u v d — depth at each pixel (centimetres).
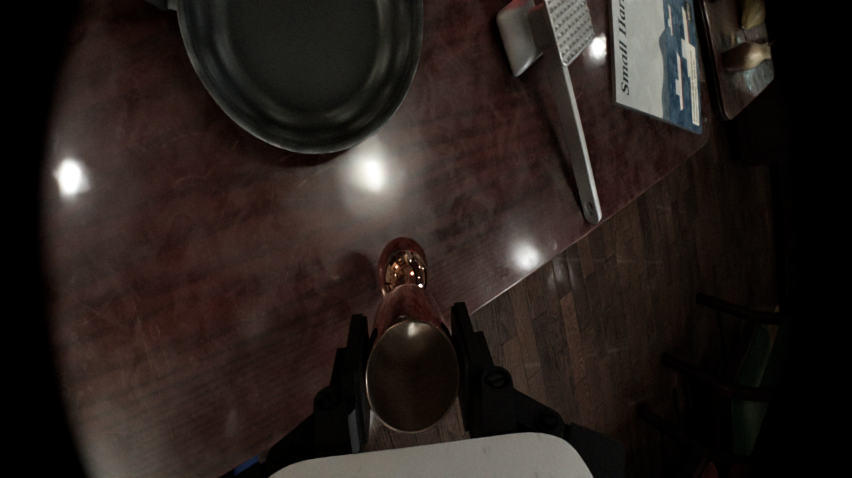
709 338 188.1
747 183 217.5
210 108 26.9
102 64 23.2
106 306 23.5
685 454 178.1
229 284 27.5
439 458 9.4
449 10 36.6
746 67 63.0
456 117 36.9
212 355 26.9
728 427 138.1
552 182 42.9
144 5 24.5
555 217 43.1
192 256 26.3
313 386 30.4
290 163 29.7
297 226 29.9
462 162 37.2
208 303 26.8
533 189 41.5
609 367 144.2
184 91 26.0
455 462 9.3
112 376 23.5
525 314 123.3
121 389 23.8
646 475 159.6
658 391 162.4
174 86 25.7
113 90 23.6
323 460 9.7
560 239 43.5
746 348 141.6
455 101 36.8
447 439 109.3
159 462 24.8
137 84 24.4
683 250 172.3
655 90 52.4
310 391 30.3
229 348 27.5
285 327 29.4
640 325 154.3
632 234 151.2
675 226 168.4
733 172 204.9
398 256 24.2
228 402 27.3
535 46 38.2
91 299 22.9
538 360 126.0
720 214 194.2
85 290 22.7
